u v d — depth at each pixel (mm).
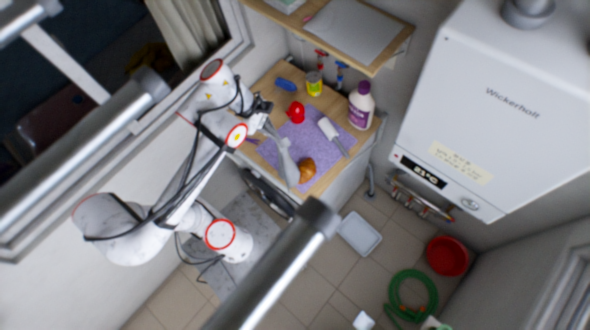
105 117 191
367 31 1080
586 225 1150
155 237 798
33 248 1208
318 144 1502
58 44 924
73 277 1465
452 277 2044
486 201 1073
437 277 2051
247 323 140
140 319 2105
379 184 2308
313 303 2053
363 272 2103
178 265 2228
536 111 695
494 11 704
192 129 1515
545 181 829
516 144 802
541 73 631
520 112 724
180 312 2101
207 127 806
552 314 1045
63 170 185
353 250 2165
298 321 2018
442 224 2099
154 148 1392
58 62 946
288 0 1087
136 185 1438
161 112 1368
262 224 1396
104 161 1296
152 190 1545
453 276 1946
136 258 797
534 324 1065
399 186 1910
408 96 1371
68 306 1556
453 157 1015
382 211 2257
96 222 815
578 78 616
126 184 1386
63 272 1396
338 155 1470
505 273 1500
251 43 1534
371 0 1121
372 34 1071
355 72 1497
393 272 2087
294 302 2065
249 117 950
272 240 1364
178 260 2186
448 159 1041
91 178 1275
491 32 680
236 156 1672
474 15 704
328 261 2151
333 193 1750
